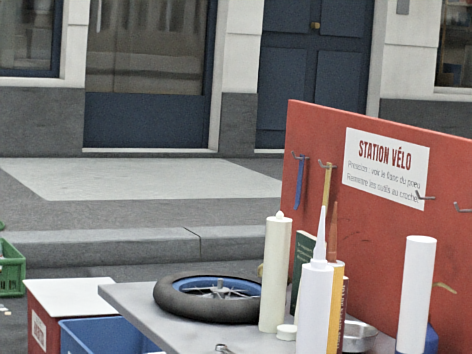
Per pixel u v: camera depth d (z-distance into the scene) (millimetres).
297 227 2424
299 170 2372
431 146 1962
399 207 2057
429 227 1969
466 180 1868
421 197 1938
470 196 1858
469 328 1859
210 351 1919
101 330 3285
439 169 1940
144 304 2190
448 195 1916
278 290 2046
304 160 2393
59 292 3501
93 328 3271
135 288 2308
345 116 2235
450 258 1910
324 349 1677
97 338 3282
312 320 1659
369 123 2152
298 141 2418
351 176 2214
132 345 3344
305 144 2389
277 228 2026
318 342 1666
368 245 2157
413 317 1752
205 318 2082
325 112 2309
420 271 1740
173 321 2087
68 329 3139
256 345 1975
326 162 2306
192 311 2084
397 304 2063
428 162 1971
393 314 2075
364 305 2171
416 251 1737
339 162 2258
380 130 2116
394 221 2073
